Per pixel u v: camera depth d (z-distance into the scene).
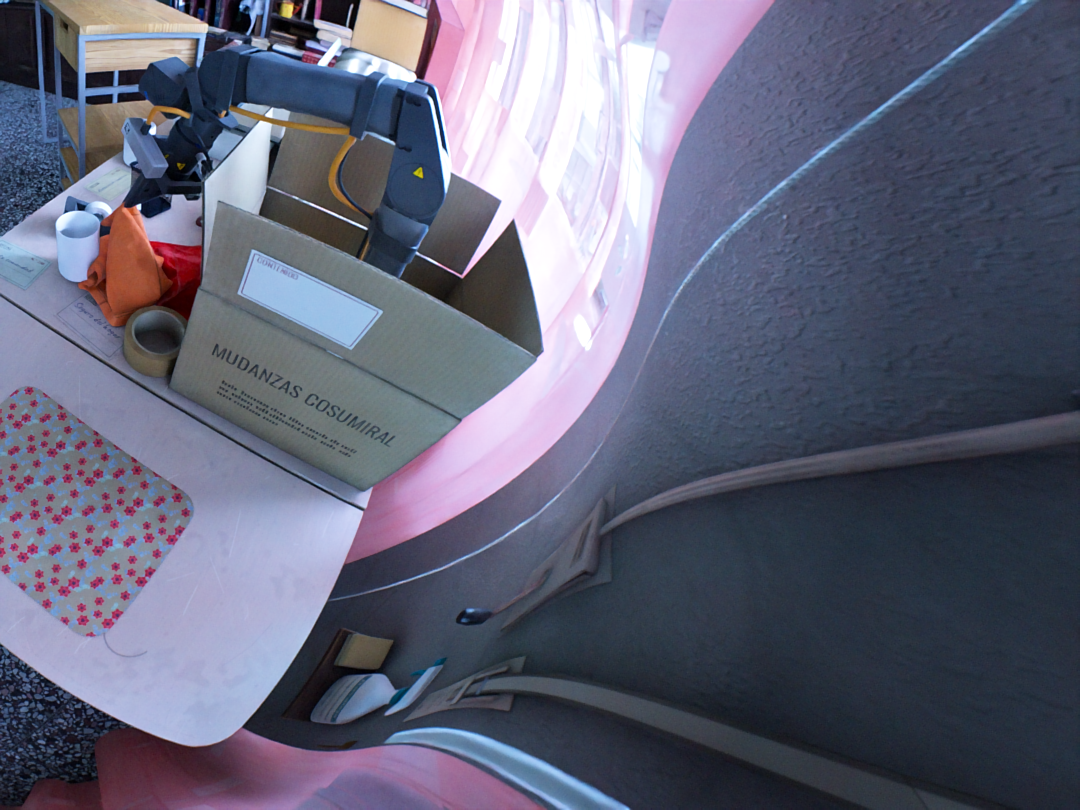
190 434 0.546
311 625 0.337
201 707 0.276
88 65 1.431
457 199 0.419
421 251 0.483
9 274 0.770
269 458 0.514
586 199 0.396
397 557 0.569
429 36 0.813
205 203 0.389
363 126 0.343
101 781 0.295
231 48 0.426
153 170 0.511
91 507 0.474
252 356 0.454
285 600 0.369
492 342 0.235
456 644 0.175
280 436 0.502
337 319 0.342
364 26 0.748
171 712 0.276
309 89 0.372
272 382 0.457
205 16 2.347
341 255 0.298
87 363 0.634
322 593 0.366
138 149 0.526
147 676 0.317
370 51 0.767
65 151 2.091
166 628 0.361
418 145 0.299
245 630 0.348
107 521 0.461
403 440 0.369
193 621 0.365
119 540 0.443
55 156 2.554
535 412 0.239
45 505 0.475
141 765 0.334
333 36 1.817
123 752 0.426
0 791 0.338
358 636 0.371
